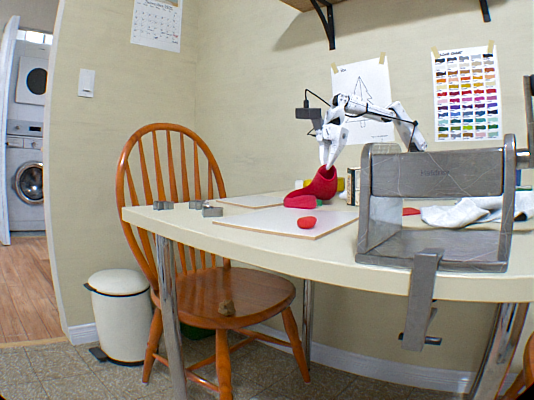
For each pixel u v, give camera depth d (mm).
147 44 1516
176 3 1656
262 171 1368
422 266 271
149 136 1489
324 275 352
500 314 252
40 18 2795
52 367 806
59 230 1113
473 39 863
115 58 1388
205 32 1705
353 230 497
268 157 1355
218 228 534
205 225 555
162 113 1553
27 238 2450
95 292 1006
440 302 827
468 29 874
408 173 320
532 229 334
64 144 1183
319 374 971
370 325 968
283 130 1318
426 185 305
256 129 1411
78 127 1237
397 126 824
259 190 1369
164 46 1587
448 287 257
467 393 646
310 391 863
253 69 1454
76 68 1247
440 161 299
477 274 244
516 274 216
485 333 695
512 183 244
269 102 1378
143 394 792
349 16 1164
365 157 354
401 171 325
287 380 945
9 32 2301
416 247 333
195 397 819
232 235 487
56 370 795
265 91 1397
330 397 813
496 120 801
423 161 311
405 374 823
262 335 1029
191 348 1173
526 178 719
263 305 818
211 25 1678
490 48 824
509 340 228
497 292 222
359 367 941
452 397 654
